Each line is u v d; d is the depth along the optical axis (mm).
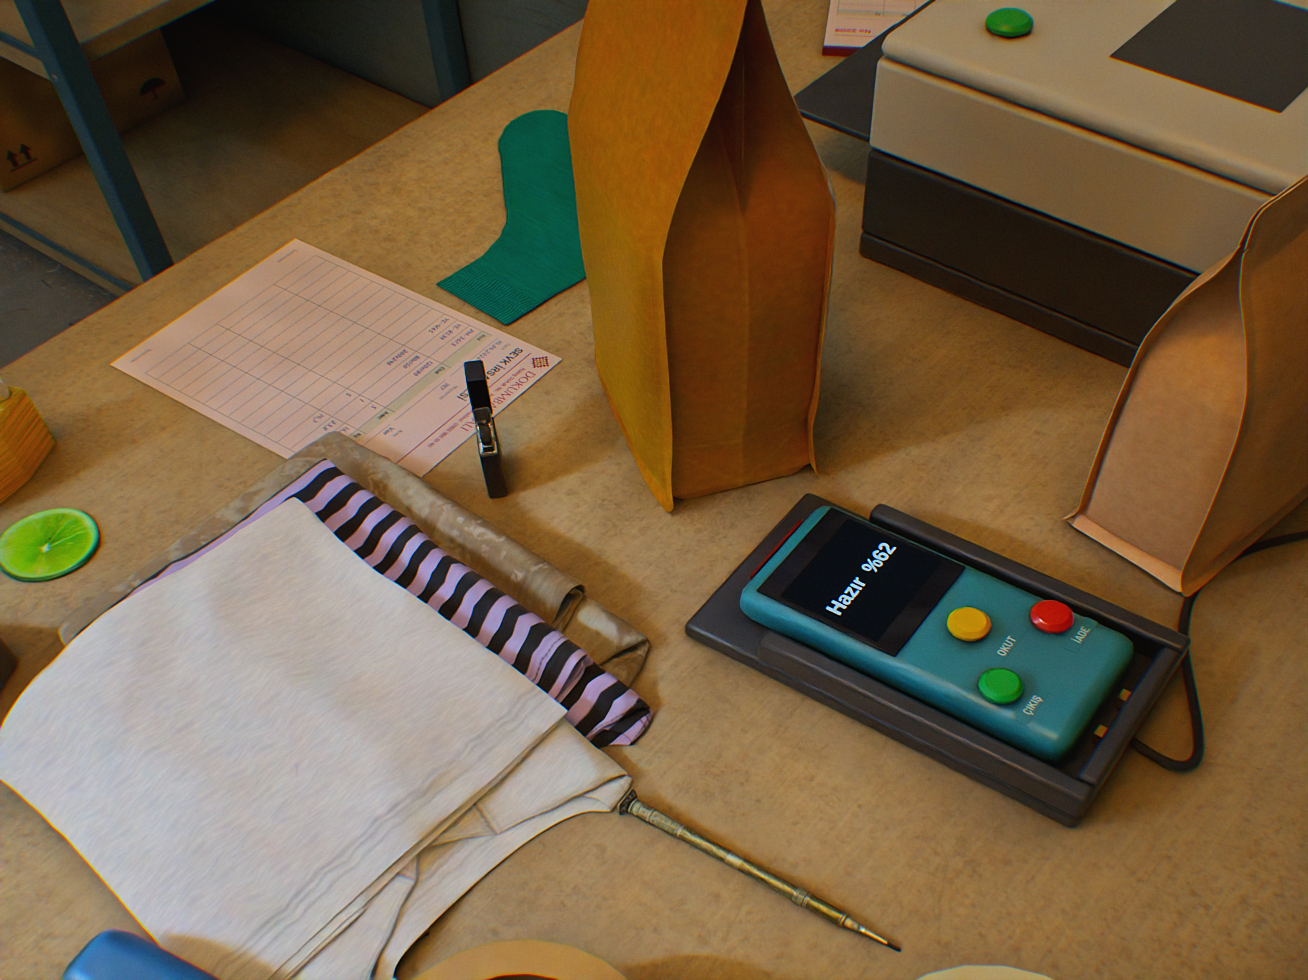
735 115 580
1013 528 743
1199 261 734
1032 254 800
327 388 825
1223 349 606
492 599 681
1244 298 565
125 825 624
